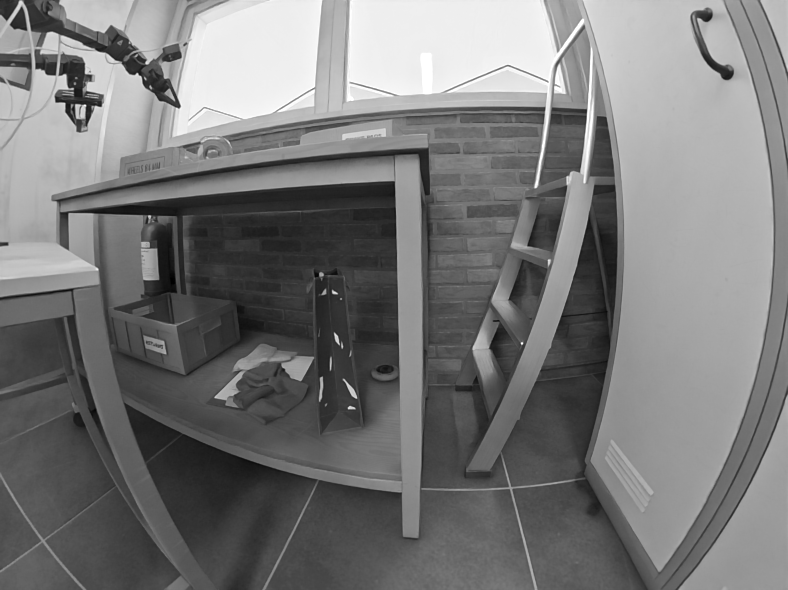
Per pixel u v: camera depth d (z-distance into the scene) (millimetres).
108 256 1010
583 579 201
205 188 422
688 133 262
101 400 143
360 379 701
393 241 1018
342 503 447
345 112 1019
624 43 359
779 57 107
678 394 251
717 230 224
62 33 252
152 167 704
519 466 521
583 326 898
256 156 386
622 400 378
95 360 148
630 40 341
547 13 972
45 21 200
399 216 366
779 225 137
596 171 905
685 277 277
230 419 475
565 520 335
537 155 944
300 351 868
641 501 240
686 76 244
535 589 211
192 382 590
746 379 151
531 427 664
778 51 107
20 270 116
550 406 746
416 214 363
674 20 235
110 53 384
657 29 273
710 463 157
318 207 953
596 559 229
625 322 413
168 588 116
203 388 573
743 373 157
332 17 1110
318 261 1064
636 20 311
